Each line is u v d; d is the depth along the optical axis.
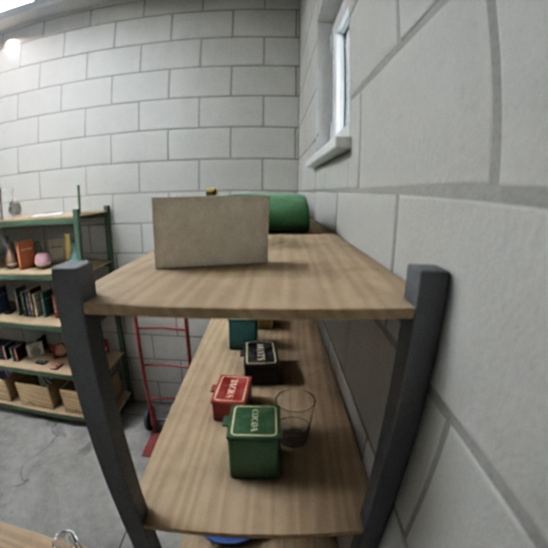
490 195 0.241
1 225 1.798
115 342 2.503
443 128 0.310
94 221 2.253
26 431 2.045
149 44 1.936
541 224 0.182
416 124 0.376
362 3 0.543
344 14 0.942
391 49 0.429
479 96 0.239
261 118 2.095
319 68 1.220
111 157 2.141
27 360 2.192
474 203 0.265
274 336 1.114
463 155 0.277
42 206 2.212
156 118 2.079
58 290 0.305
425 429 0.342
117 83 2.002
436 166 0.334
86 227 2.265
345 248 0.655
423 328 0.319
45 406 2.201
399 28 0.391
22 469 1.679
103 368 0.350
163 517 0.424
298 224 0.859
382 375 0.507
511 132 0.205
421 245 0.380
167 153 2.146
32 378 2.374
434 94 0.320
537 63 0.163
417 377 0.334
